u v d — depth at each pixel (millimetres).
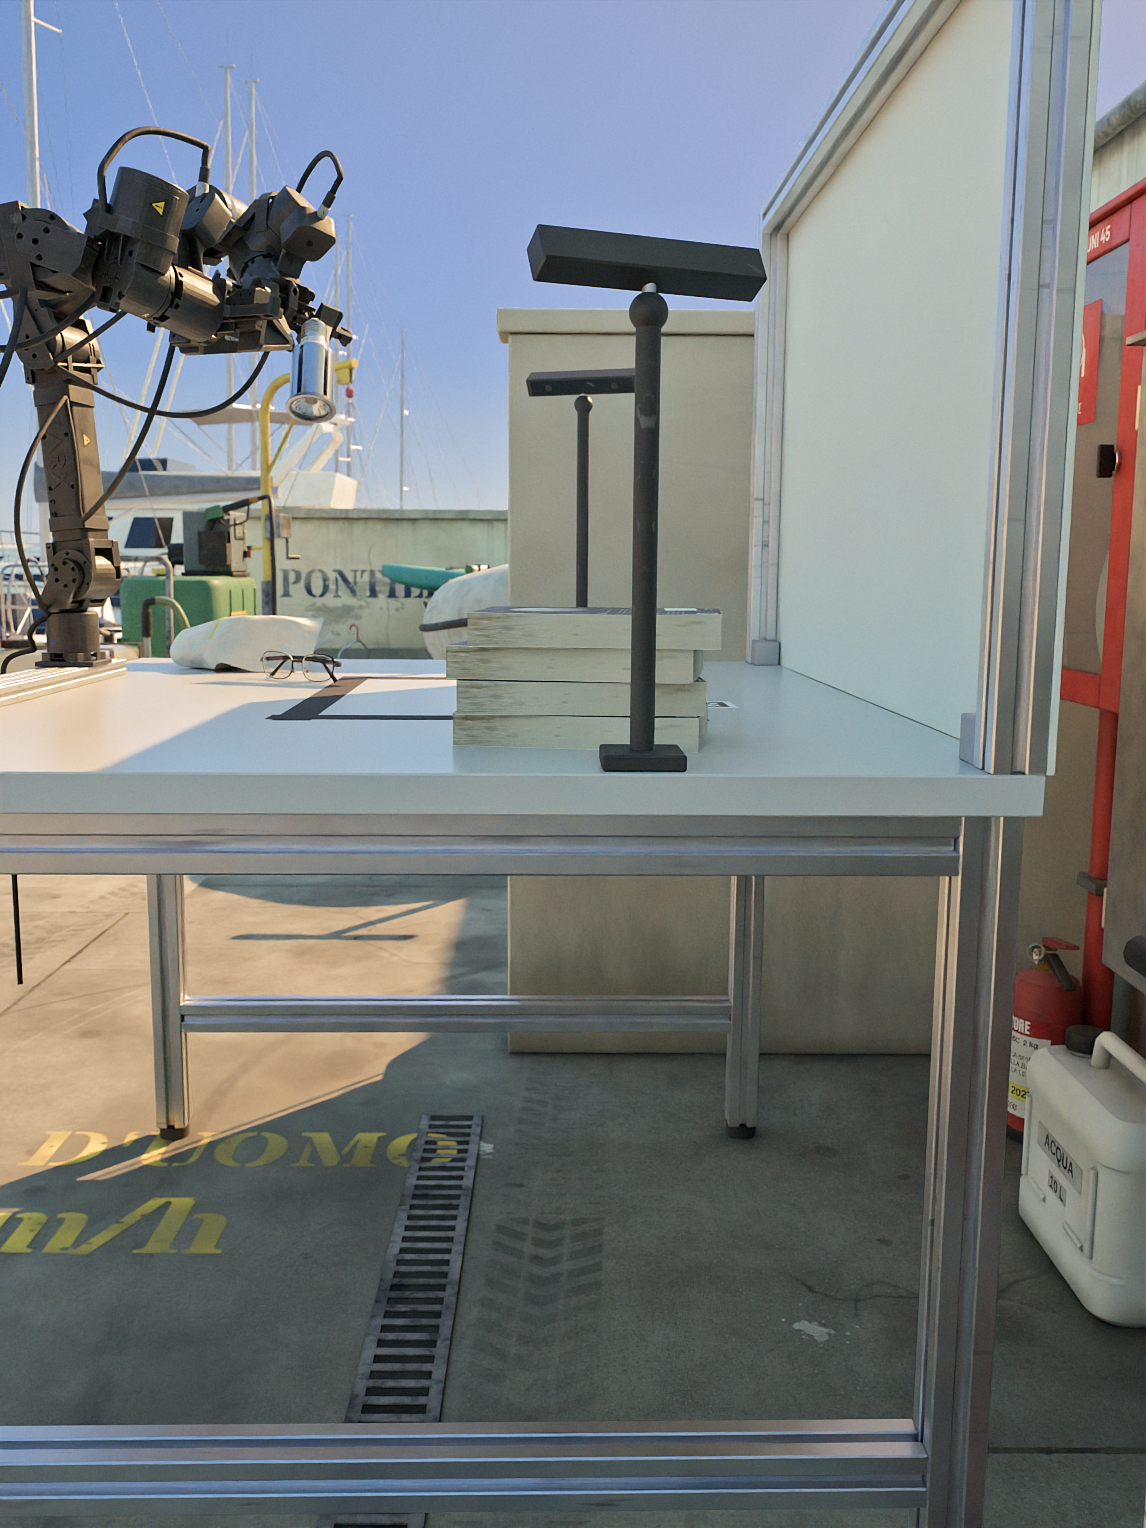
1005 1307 1623
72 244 1134
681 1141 2086
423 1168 1983
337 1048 2475
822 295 1678
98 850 935
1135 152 6157
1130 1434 1386
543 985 2435
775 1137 2103
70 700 1388
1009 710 922
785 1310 1613
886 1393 1452
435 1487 1017
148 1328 1565
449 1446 1022
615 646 1022
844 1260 1731
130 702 1372
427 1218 1831
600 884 2408
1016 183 884
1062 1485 1308
